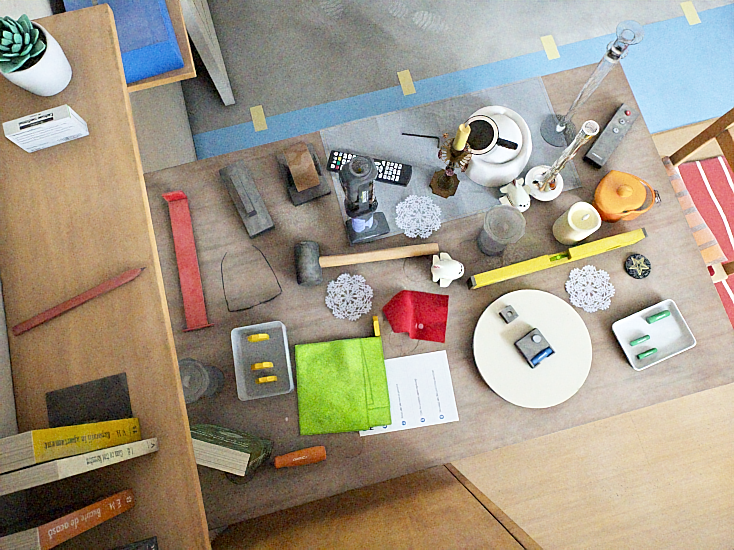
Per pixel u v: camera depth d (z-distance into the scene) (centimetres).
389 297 113.2
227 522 103.4
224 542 110.2
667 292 113.1
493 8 216.9
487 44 213.1
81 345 65.3
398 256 112.7
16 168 70.6
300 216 117.4
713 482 174.9
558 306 110.6
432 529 79.5
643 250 115.2
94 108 72.5
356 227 108.2
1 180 70.2
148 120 151.5
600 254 115.1
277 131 204.8
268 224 114.7
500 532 70.0
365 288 113.5
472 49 212.7
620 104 123.1
